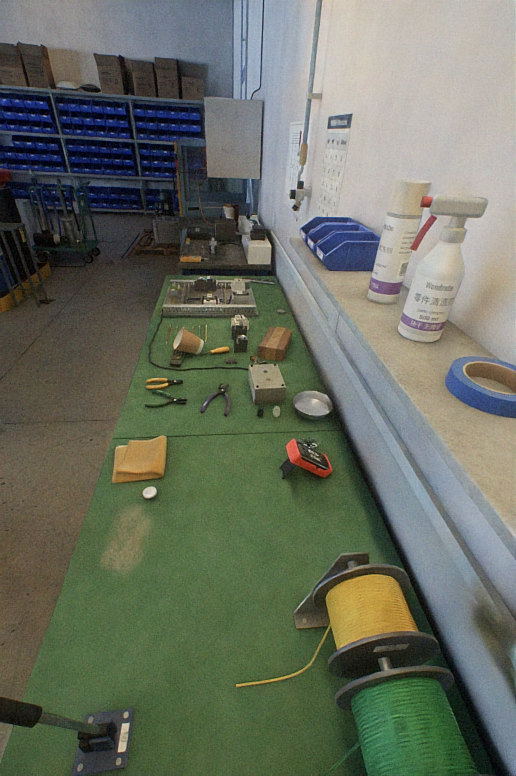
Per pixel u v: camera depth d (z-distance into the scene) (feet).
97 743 1.831
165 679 2.197
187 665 2.257
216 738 2.000
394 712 1.475
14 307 12.656
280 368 5.183
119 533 2.960
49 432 7.600
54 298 13.481
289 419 4.247
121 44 22.979
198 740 1.991
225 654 2.310
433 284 1.839
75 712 2.066
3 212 12.823
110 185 27.256
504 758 1.984
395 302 2.498
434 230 2.447
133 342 10.976
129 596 2.569
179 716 2.066
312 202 5.457
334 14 4.362
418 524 2.727
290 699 2.146
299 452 3.305
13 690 4.166
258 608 2.538
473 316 2.093
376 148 3.294
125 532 2.969
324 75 4.774
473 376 1.748
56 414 8.082
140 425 4.049
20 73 22.336
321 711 2.109
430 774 1.327
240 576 2.713
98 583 2.633
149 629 2.407
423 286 1.876
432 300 1.880
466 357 1.736
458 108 2.203
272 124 8.951
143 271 16.547
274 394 4.416
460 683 2.314
